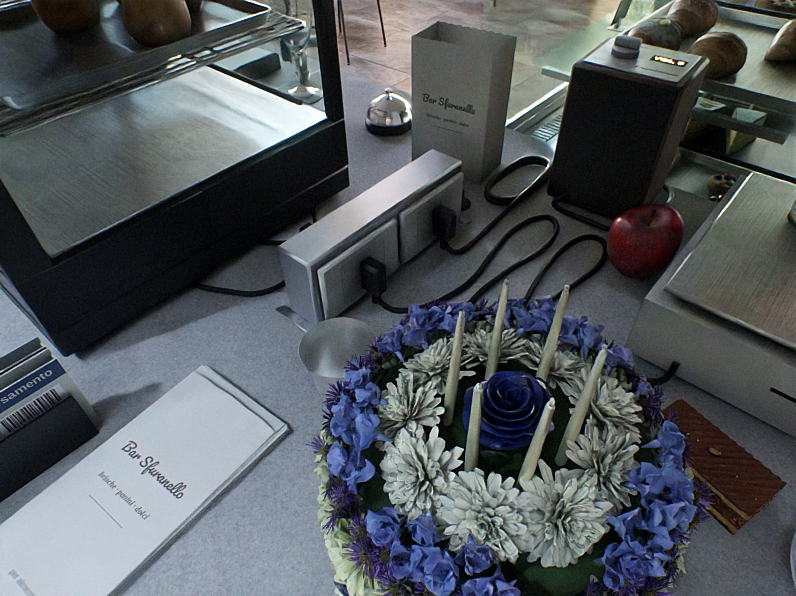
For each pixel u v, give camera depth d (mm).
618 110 650
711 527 448
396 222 611
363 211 606
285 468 491
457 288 644
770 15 943
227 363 578
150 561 433
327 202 785
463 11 4403
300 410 535
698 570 425
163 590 420
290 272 577
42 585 415
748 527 447
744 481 439
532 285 646
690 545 438
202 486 469
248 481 483
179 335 607
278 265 689
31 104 484
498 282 660
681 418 481
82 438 507
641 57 653
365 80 1081
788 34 811
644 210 633
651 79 614
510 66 739
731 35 772
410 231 643
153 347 595
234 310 634
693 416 484
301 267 553
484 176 814
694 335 503
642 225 614
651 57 653
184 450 494
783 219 579
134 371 572
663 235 601
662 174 728
